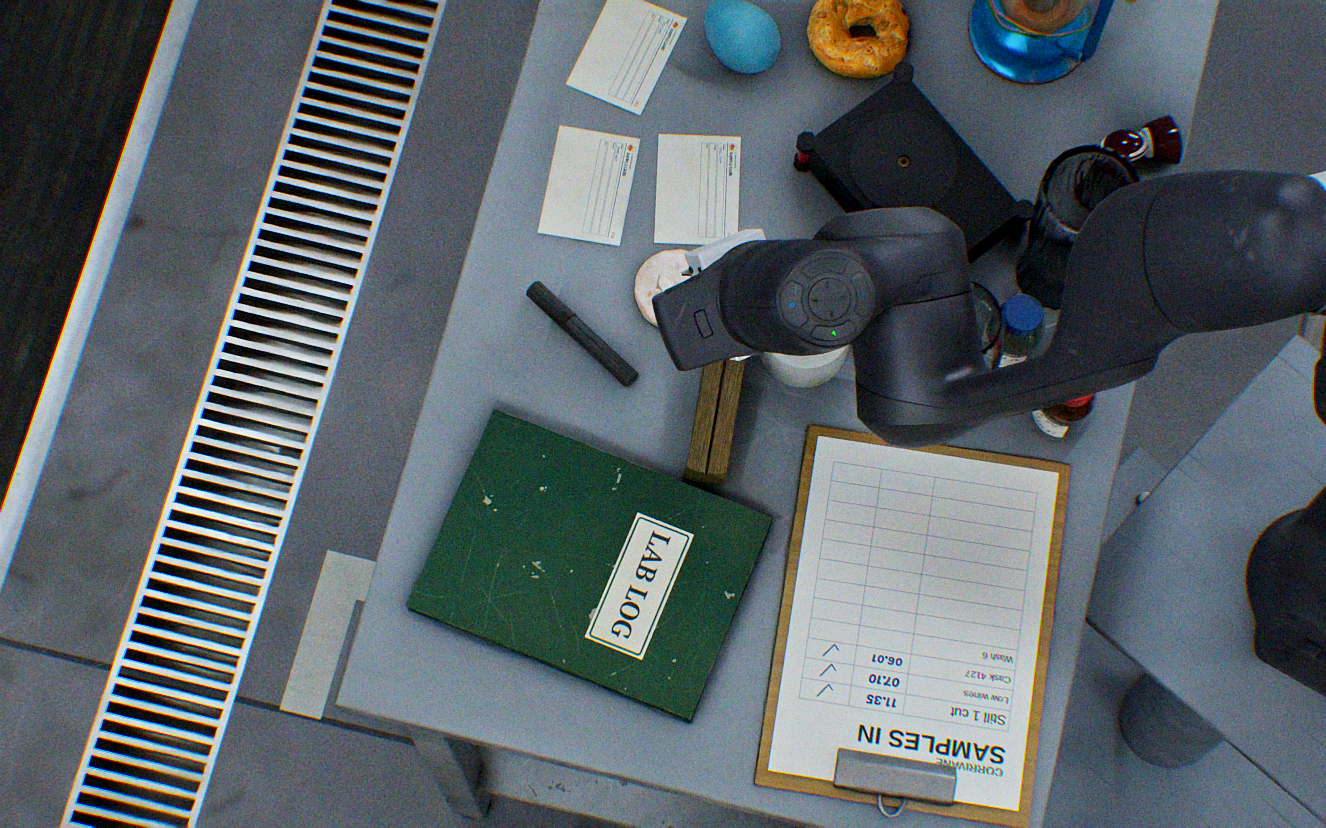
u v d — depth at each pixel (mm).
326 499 3102
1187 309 1717
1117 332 1766
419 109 3247
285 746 3017
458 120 3243
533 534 2188
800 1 2350
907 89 2270
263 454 3118
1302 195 1670
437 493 2217
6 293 3169
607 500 2197
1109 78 2330
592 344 2238
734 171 2302
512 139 2310
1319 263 1668
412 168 3224
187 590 3181
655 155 2307
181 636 3054
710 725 2161
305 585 3072
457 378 2246
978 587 2191
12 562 3078
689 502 2197
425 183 3218
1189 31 2344
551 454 2209
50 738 3018
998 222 2235
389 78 3276
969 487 2215
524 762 2795
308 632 3055
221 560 3098
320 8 3285
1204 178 1718
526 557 2183
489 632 2164
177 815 2998
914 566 2195
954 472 2219
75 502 3099
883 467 2220
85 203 3205
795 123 2316
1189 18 2347
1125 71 2332
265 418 3131
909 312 1902
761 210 2293
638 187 2298
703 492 2200
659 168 2302
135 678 3128
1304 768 2269
